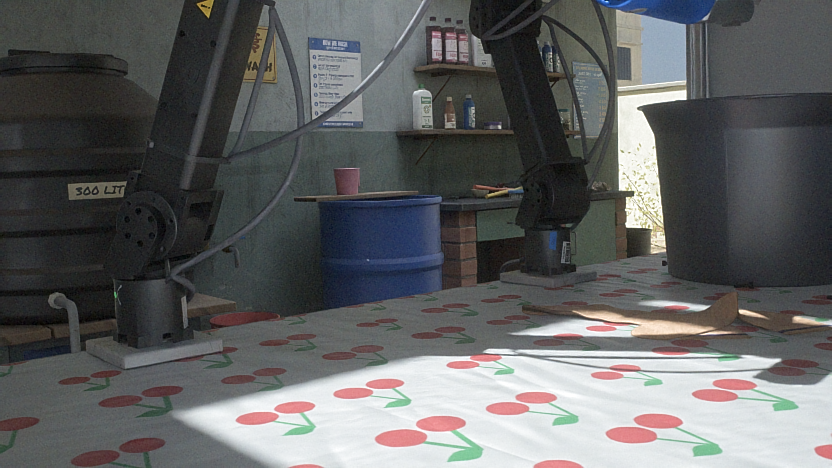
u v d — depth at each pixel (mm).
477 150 4524
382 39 4053
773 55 1289
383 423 503
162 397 574
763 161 934
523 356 664
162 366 666
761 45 1303
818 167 928
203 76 650
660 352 661
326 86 3841
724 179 960
